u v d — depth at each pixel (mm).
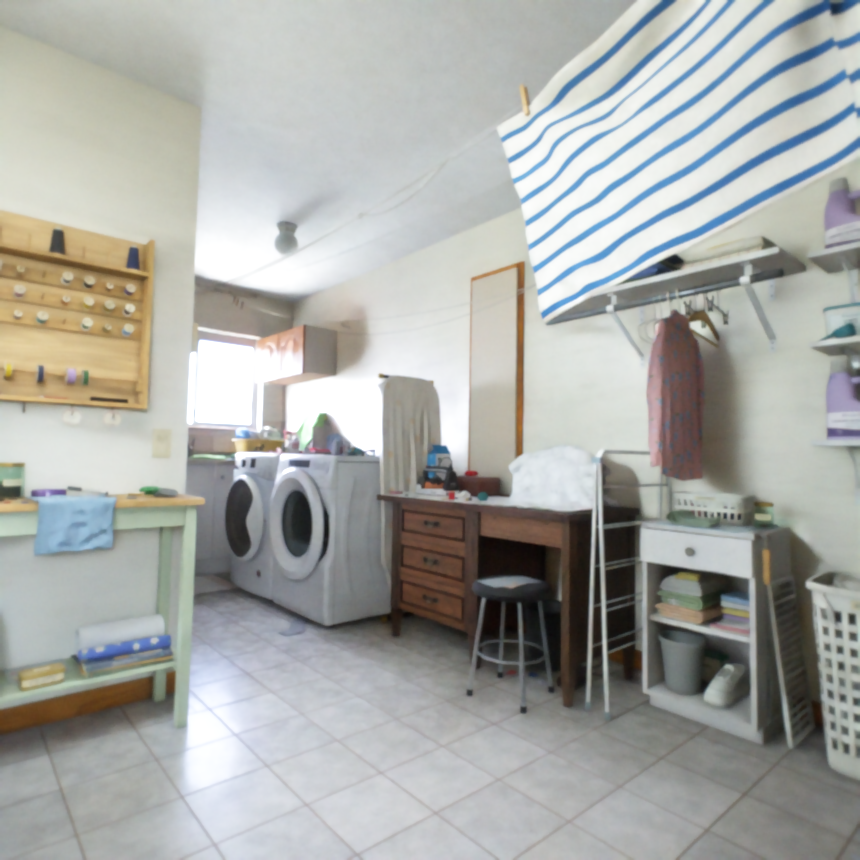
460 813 1524
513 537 2440
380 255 4134
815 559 2111
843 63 738
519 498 2694
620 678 2497
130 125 2226
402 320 4125
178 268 2329
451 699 2247
